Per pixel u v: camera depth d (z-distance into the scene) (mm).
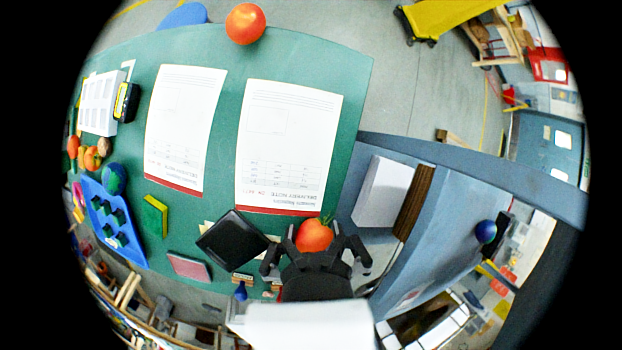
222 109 199
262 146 229
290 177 253
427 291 327
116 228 151
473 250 373
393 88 1047
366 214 571
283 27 743
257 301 749
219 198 232
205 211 230
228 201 238
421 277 267
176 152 189
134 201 172
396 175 560
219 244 241
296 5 700
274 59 198
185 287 1031
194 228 230
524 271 998
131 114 125
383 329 1020
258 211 254
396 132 1151
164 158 183
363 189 591
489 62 927
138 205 177
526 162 1622
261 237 259
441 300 1032
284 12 703
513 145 1986
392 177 557
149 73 129
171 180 196
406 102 1106
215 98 189
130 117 125
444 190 195
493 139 1736
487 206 296
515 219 1678
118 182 121
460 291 2226
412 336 806
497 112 1639
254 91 203
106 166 96
